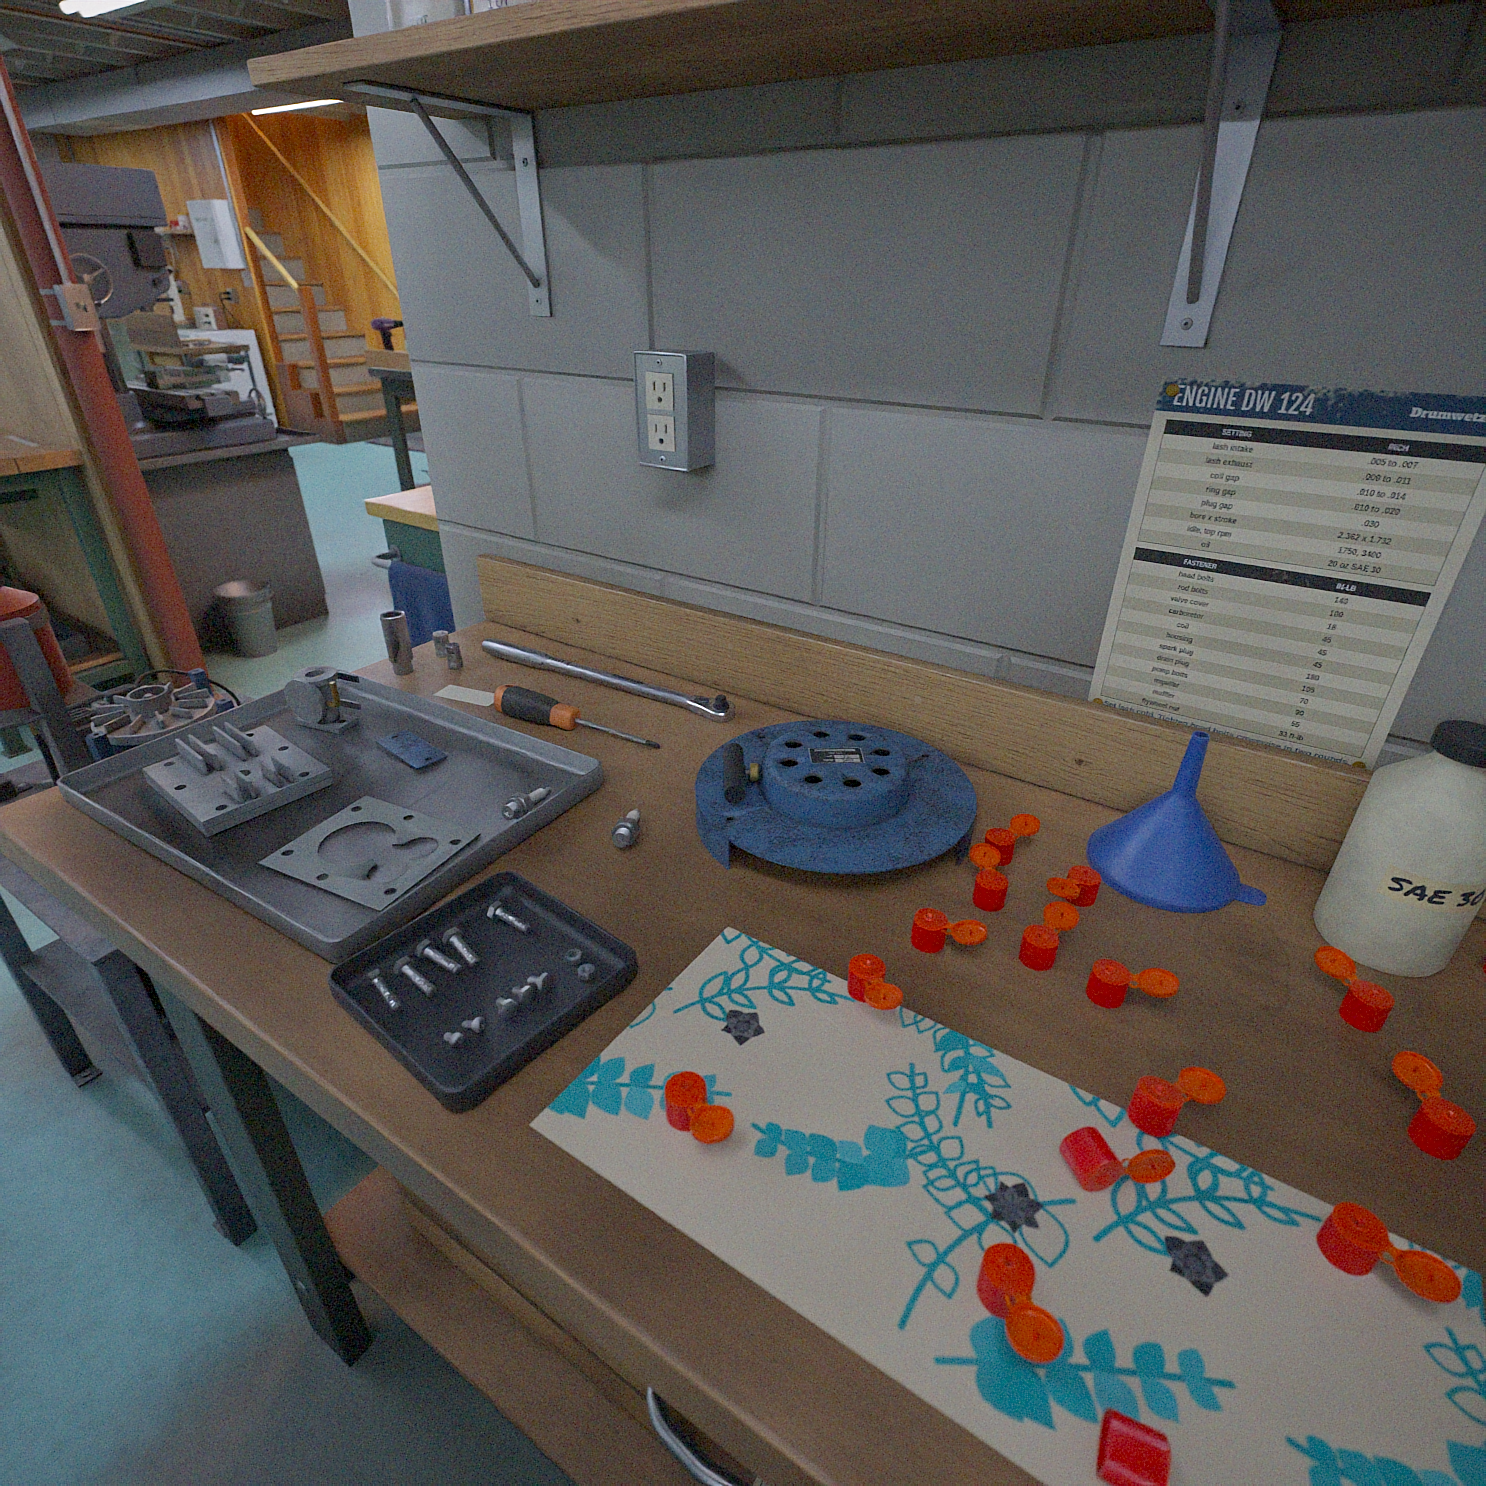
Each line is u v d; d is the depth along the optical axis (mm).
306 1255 1036
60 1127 1485
